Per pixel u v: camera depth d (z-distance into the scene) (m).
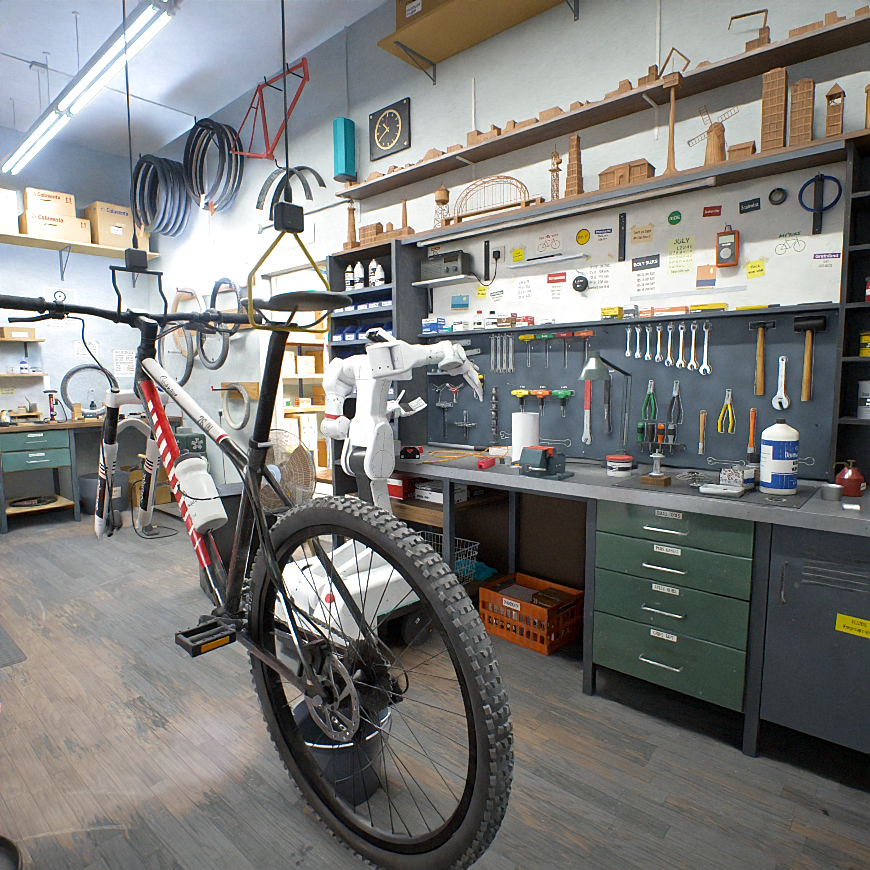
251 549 3.209
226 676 2.378
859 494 1.845
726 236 2.227
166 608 3.094
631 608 2.049
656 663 1.966
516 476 2.313
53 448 4.859
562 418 2.813
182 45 3.780
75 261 5.420
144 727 2.023
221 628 1.089
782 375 2.154
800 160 1.988
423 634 2.657
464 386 3.205
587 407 2.706
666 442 2.484
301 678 1.018
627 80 2.375
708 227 2.307
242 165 4.472
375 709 1.023
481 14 2.728
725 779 1.730
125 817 1.597
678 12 2.312
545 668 2.425
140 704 2.169
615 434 2.637
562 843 1.501
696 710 2.098
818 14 2.001
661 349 2.462
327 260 3.514
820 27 1.906
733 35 2.188
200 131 4.648
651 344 2.489
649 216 2.461
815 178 2.014
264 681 1.230
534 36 2.754
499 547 3.168
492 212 3.011
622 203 2.500
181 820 1.588
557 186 2.749
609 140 2.558
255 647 1.116
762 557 1.759
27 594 3.298
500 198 2.970
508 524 3.113
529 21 2.764
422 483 2.929
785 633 1.734
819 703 1.687
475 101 3.018
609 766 1.802
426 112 3.247
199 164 5.009
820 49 1.965
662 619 1.976
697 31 2.272
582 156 2.650
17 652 2.572
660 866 1.421
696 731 1.973
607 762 1.821
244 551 1.216
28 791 1.695
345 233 3.800
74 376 5.485
